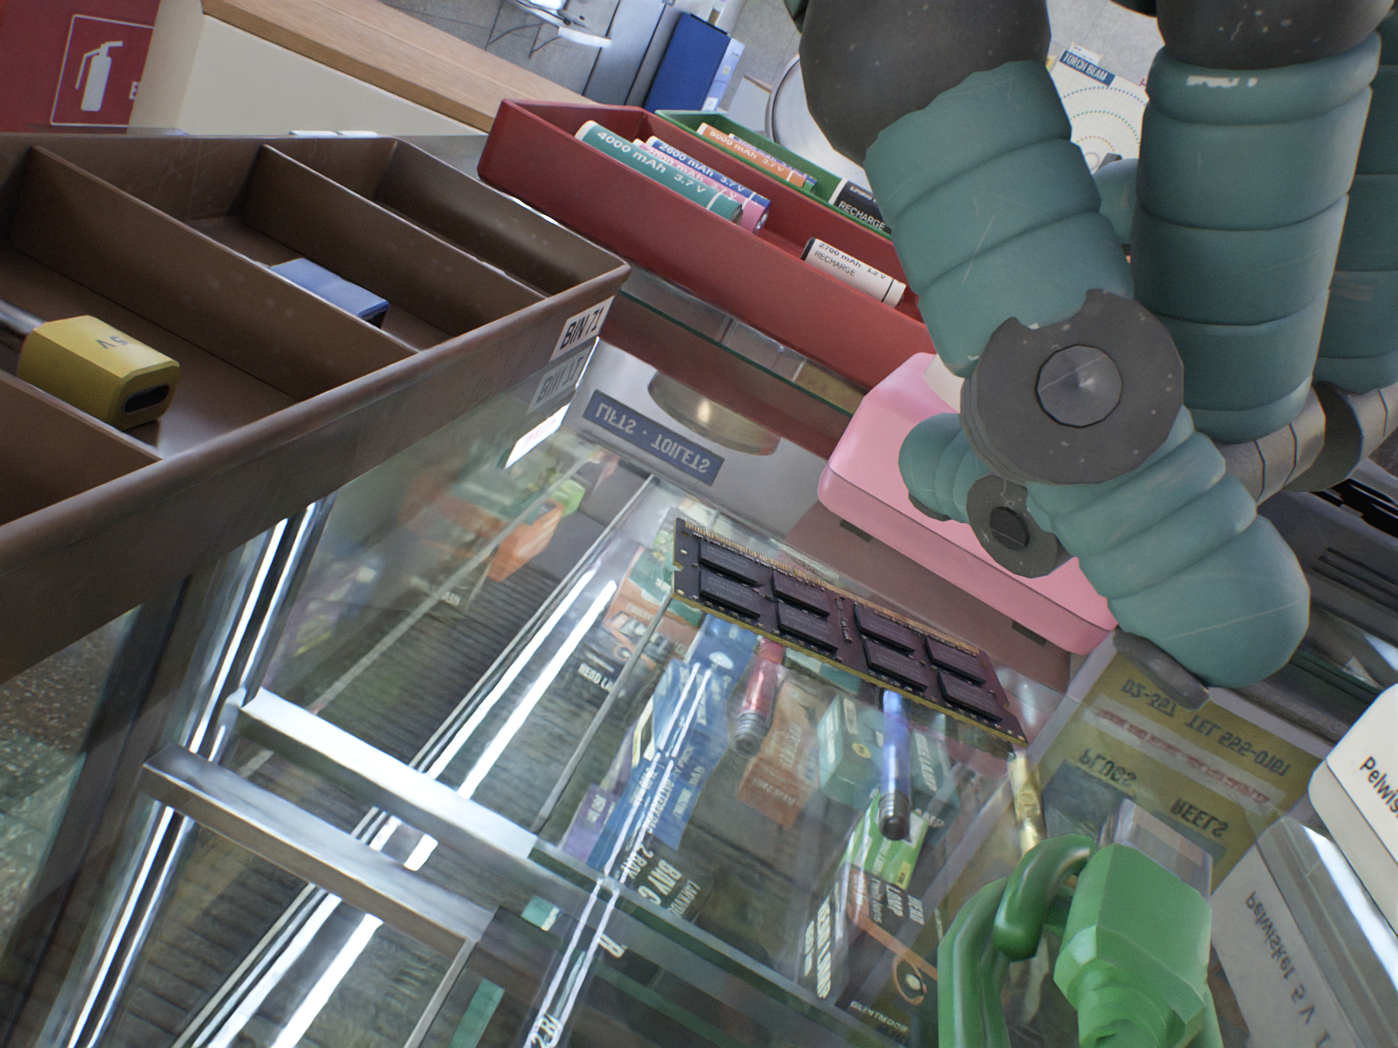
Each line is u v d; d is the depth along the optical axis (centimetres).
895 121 10.2
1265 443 11.4
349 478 17.2
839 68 10.2
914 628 21.9
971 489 14.4
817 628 19.7
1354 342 12.0
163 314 18.6
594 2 517.2
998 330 9.9
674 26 666.4
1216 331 10.6
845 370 38.5
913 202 10.2
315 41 141.4
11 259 18.4
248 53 137.6
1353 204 11.3
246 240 23.7
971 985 13.0
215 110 139.4
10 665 11.1
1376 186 11.1
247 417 17.4
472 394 21.2
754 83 673.4
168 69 156.6
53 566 10.9
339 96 143.6
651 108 680.2
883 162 10.3
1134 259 11.0
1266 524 10.0
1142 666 10.1
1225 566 9.6
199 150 22.1
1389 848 20.6
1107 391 9.7
